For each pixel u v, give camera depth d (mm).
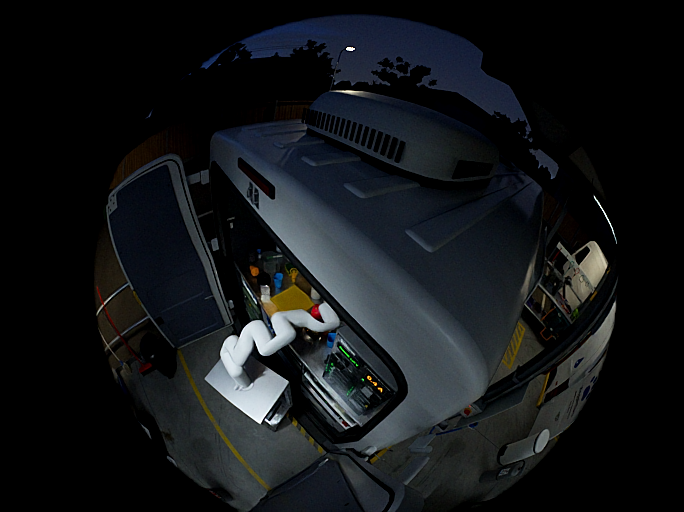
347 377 1049
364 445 1004
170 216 1110
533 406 2189
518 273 531
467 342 338
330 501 369
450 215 573
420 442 480
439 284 398
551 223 10513
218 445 1378
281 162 587
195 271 1558
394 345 449
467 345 337
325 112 702
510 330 423
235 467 1269
